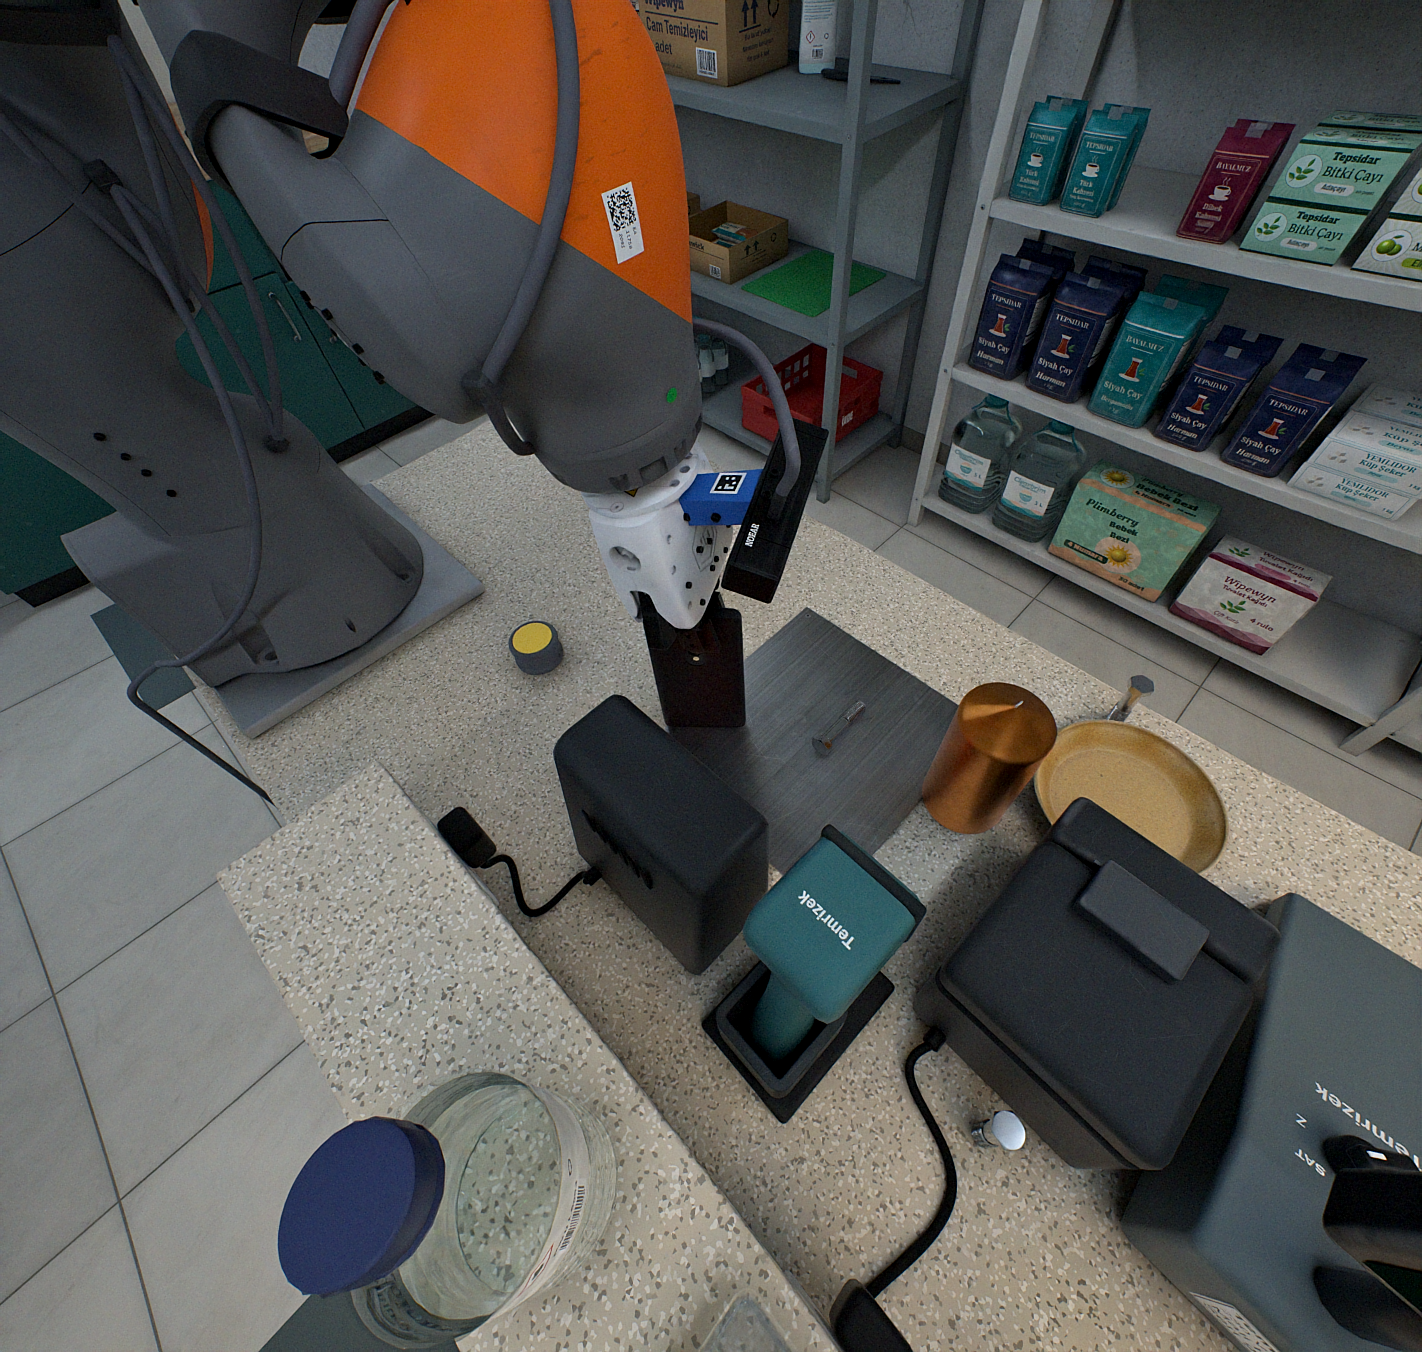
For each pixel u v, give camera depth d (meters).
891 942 0.342
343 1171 0.178
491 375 0.268
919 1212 0.428
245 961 1.415
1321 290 1.142
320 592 0.672
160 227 0.468
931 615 0.724
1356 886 0.535
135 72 0.413
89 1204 1.197
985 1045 0.417
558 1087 0.358
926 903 0.541
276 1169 1.201
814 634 0.714
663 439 0.346
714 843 0.410
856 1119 0.457
